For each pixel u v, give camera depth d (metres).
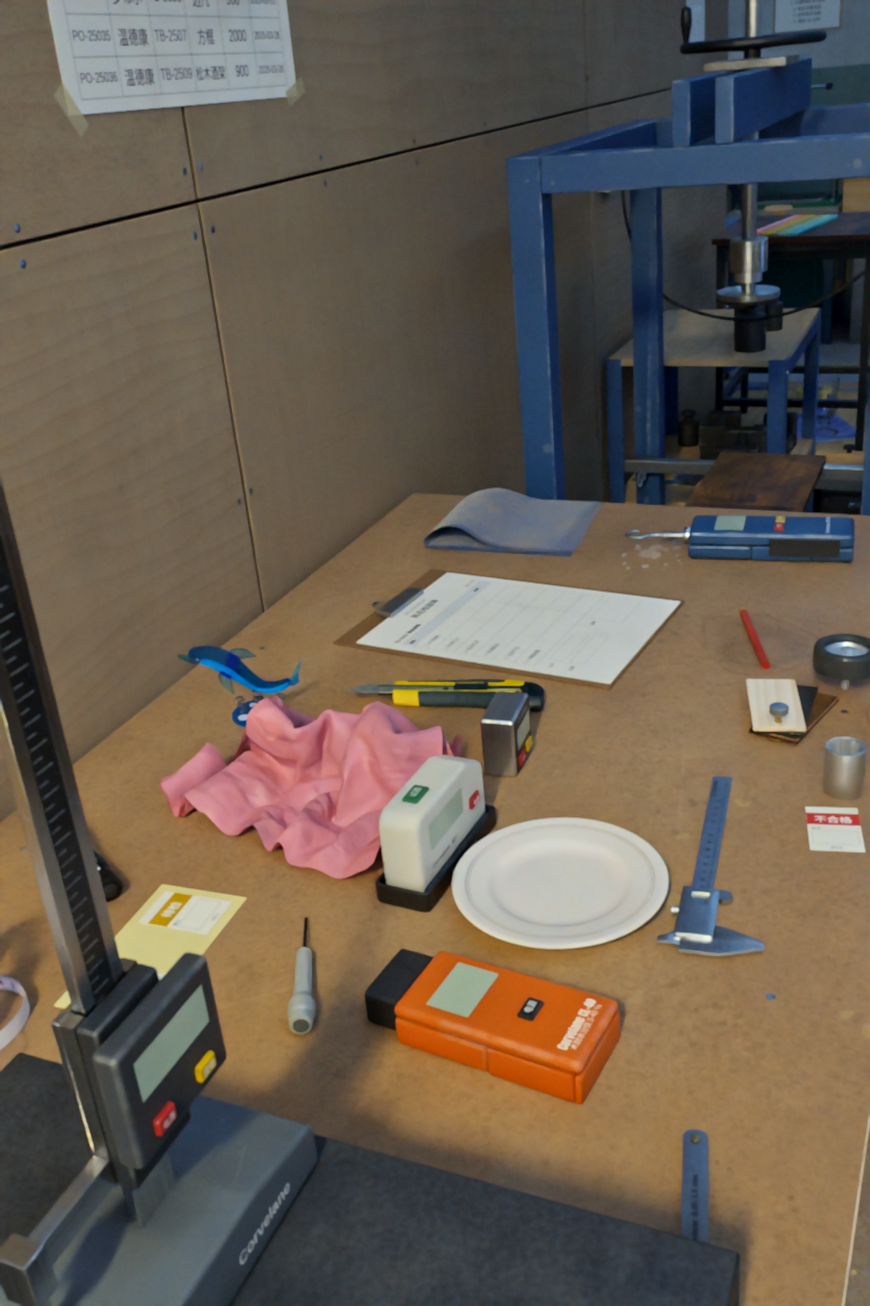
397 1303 0.532
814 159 1.579
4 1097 0.663
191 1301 0.507
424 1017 0.779
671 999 0.818
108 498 1.208
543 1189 0.690
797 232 3.042
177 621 1.333
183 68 1.250
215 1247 0.524
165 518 1.296
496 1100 0.752
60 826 0.460
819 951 0.847
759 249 1.962
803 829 0.978
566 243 2.401
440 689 1.217
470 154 1.935
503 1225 0.563
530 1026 0.761
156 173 1.228
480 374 2.059
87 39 1.118
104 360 1.183
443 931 0.903
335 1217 0.575
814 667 1.167
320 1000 0.847
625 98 2.733
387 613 1.411
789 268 4.399
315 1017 0.832
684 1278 0.531
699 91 1.649
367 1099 0.762
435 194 1.831
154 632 1.297
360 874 0.975
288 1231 0.570
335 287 1.581
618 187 1.687
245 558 1.446
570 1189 0.689
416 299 1.805
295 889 0.965
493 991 0.793
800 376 5.465
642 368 2.446
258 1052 0.807
